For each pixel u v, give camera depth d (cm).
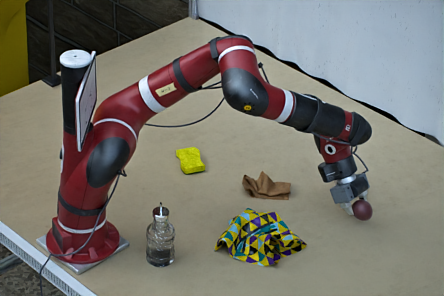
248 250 336.5
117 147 312.7
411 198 360.9
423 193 363.2
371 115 398.8
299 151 379.5
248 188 357.2
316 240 342.3
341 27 400.1
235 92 303.5
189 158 369.3
